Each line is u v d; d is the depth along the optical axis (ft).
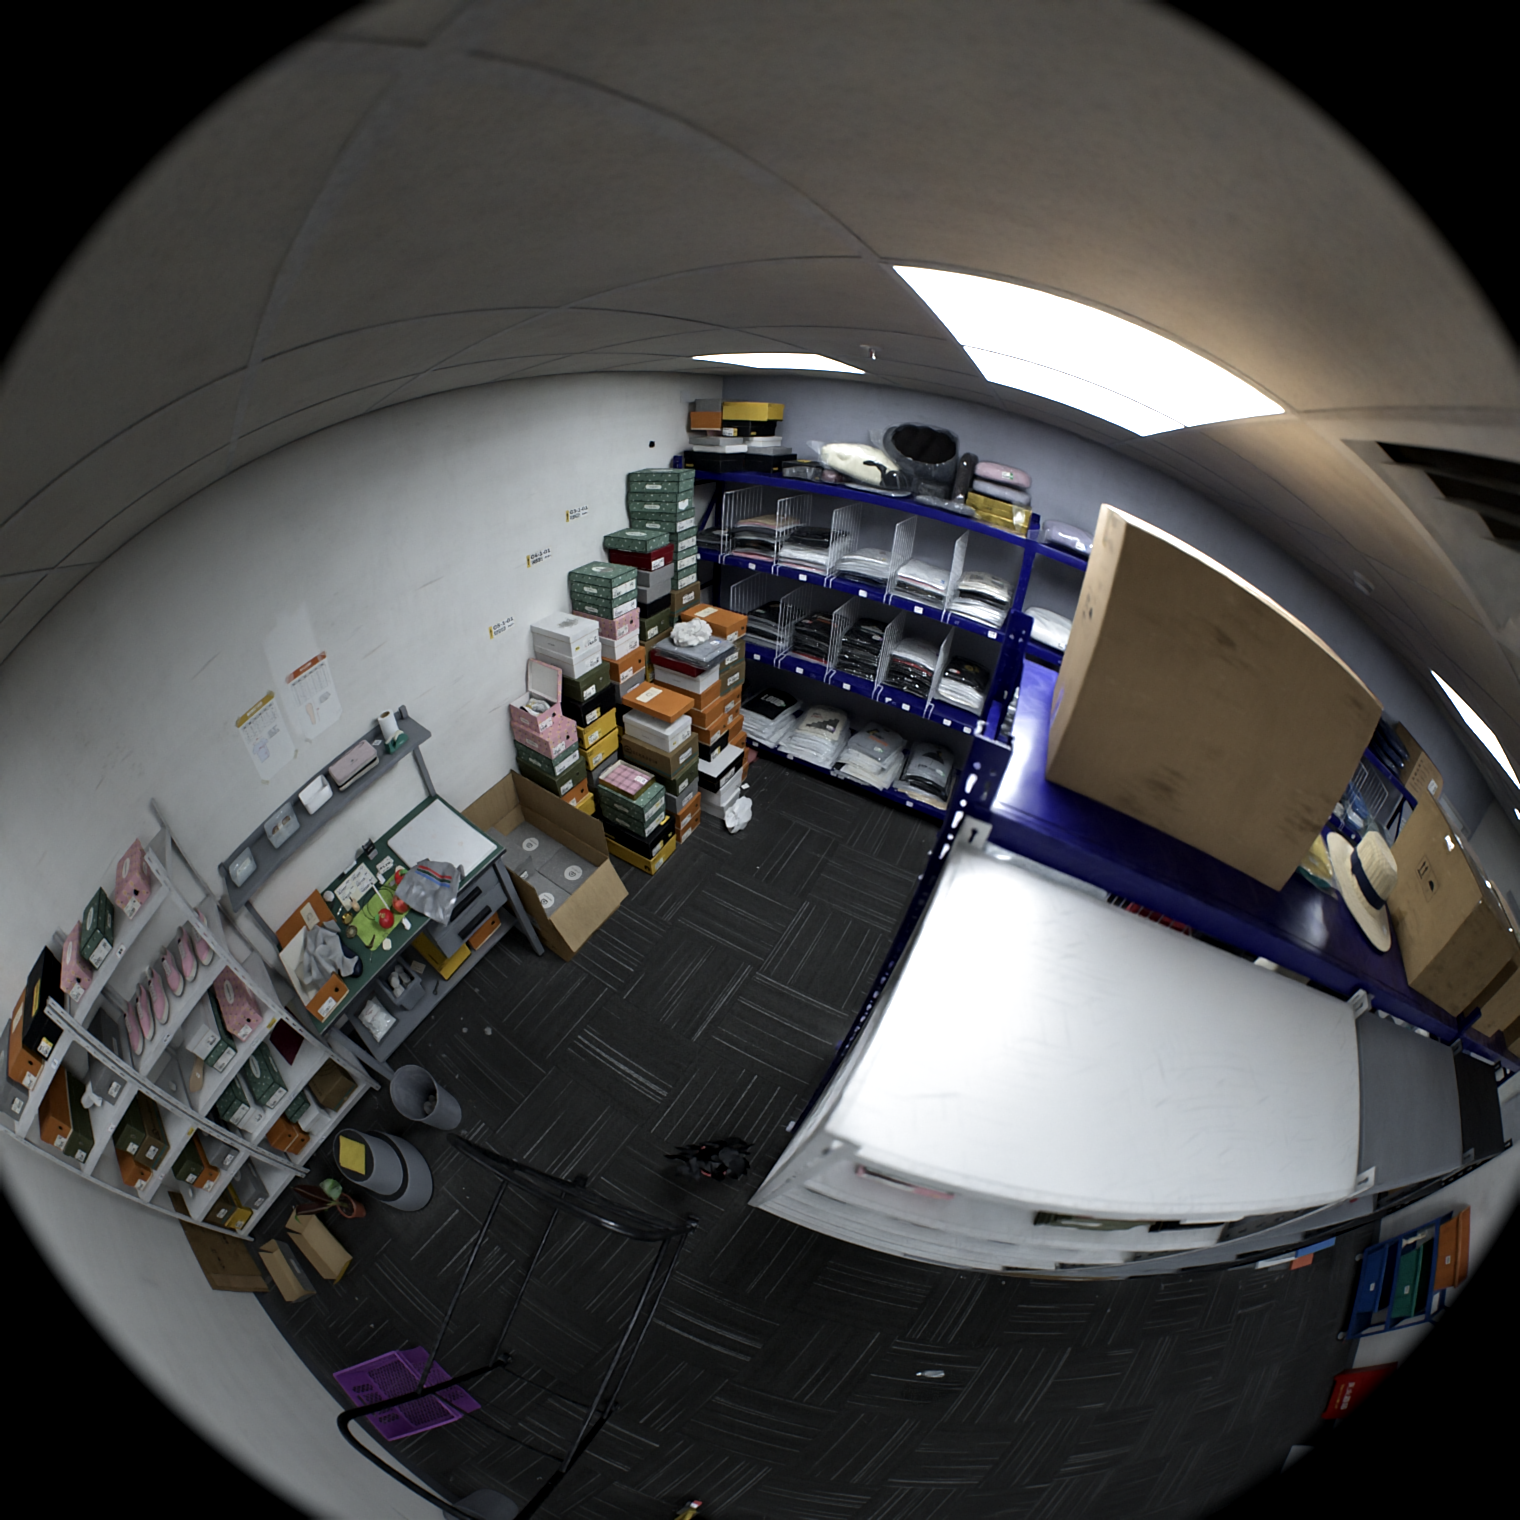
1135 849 1.781
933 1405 1.711
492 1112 5.548
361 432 3.401
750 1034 7.208
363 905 5.152
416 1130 4.866
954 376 4.404
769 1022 7.385
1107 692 1.741
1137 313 0.770
